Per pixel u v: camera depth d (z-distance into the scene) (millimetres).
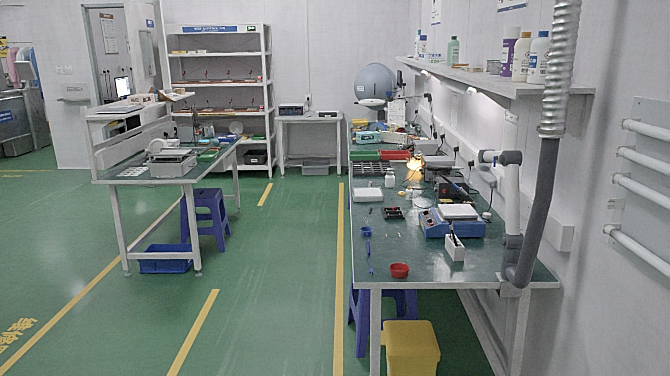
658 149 1159
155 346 2573
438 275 1740
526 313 1799
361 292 2374
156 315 2868
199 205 3632
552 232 1694
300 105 5658
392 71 5893
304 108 5857
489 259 1860
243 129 6165
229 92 6020
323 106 6048
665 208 1078
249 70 5929
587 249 1527
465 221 2052
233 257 3632
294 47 5830
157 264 3375
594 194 1481
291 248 3774
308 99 5958
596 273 1473
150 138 3788
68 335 2684
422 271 1773
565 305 1683
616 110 1357
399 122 4731
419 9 4732
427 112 4233
